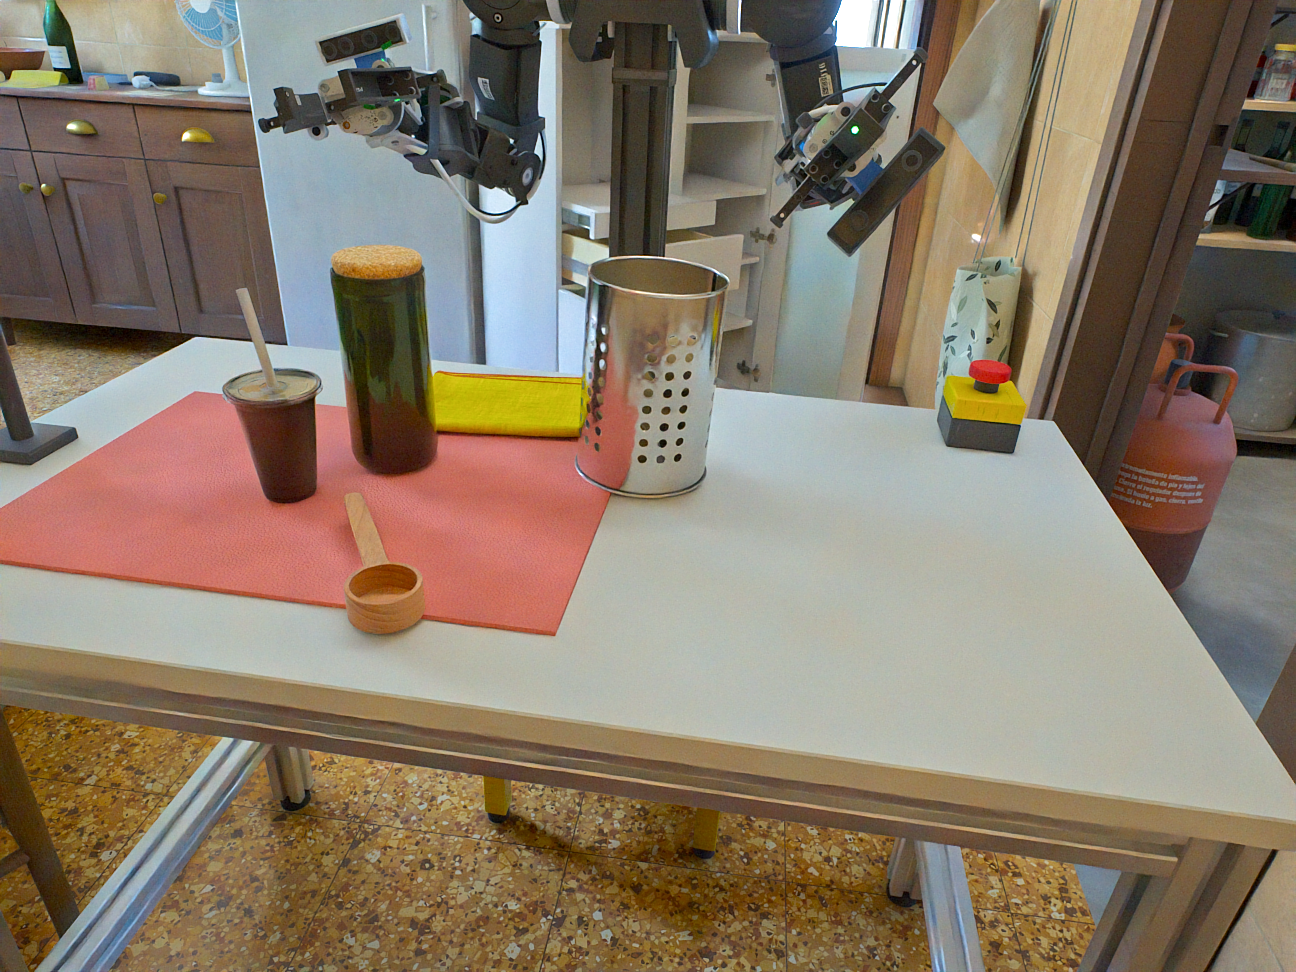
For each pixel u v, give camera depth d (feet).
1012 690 1.854
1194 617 6.519
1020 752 1.693
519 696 1.763
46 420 2.785
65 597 1.978
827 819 1.779
